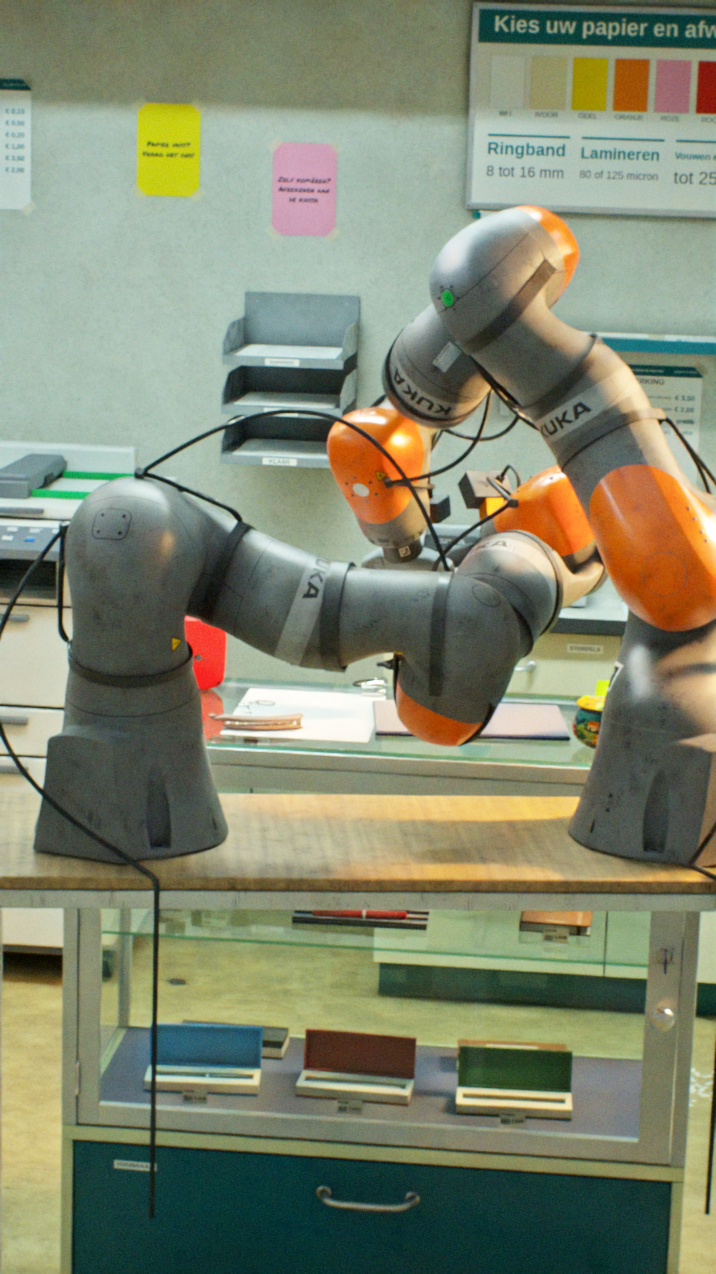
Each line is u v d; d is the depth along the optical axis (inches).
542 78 215.78
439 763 131.65
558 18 214.68
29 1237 160.61
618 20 214.21
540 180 217.46
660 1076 133.84
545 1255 136.38
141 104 220.21
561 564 123.43
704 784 115.55
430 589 113.99
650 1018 132.18
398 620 113.63
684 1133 134.24
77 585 113.35
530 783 131.44
